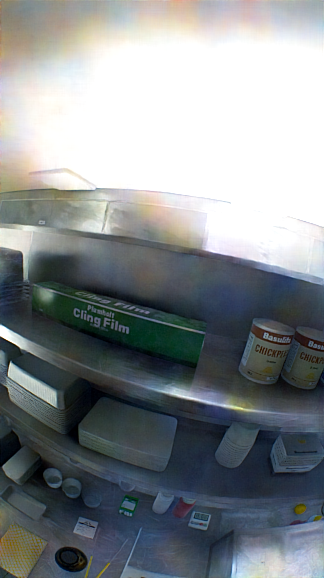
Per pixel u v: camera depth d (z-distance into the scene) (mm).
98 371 343
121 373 352
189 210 2176
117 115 872
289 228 1960
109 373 343
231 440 424
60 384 476
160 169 1590
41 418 459
